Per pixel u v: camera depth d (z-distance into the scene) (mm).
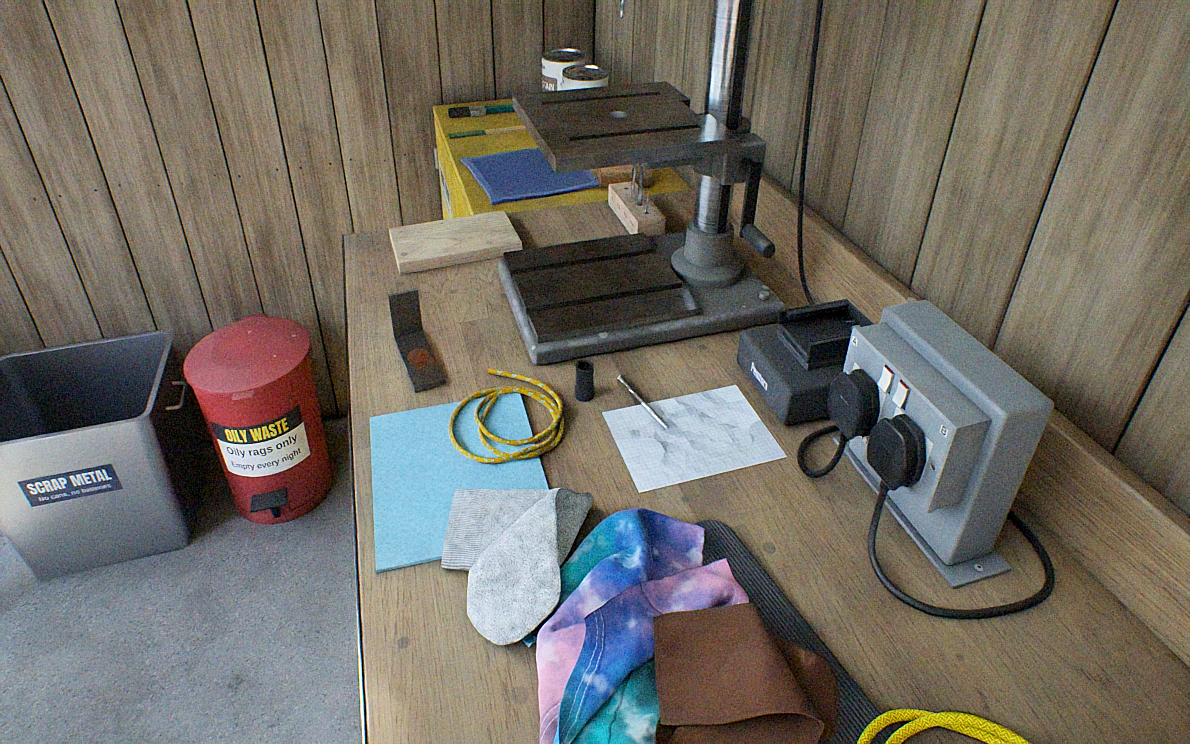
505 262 1060
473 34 1834
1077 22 634
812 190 1060
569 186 1449
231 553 1861
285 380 1762
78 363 1875
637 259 1055
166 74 1668
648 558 636
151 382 1958
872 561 661
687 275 1020
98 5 1565
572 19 1890
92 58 1609
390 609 630
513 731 547
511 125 1753
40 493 1654
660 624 580
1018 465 616
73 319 1878
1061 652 603
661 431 817
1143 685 581
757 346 859
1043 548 681
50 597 1749
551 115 894
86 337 1911
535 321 923
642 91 978
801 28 1029
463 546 670
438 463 767
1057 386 705
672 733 536
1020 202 717
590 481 755
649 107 923
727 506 730
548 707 548
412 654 596
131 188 1765
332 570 1824
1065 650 605
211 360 1766
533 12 1852
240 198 1858
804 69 1037
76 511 1710
